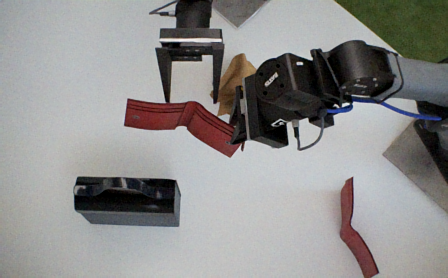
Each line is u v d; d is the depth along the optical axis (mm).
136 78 1501
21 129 1463
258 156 1445
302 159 1443
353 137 1459
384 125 1468
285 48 1525
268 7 1559
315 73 916
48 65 1512
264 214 1405
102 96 1487
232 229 1395
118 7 1559
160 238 1388
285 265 1372
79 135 1459
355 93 932
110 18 1549
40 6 1561
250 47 1526
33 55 1520
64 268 1367
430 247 1382
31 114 1474
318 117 1006
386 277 1363
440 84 972
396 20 2509
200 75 1504
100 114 1474
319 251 1381
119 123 1467
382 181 1428
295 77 872
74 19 1549
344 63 893
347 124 1468
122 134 1460
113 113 1475
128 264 1371
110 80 1500
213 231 1394
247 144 1453
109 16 1551
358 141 1456
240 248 1383
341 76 895
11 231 1390
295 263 1373
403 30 2495
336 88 926
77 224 1396
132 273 1365
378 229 1395
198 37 1077
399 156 1435
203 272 1367
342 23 1547
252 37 1534
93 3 1563
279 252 1380
